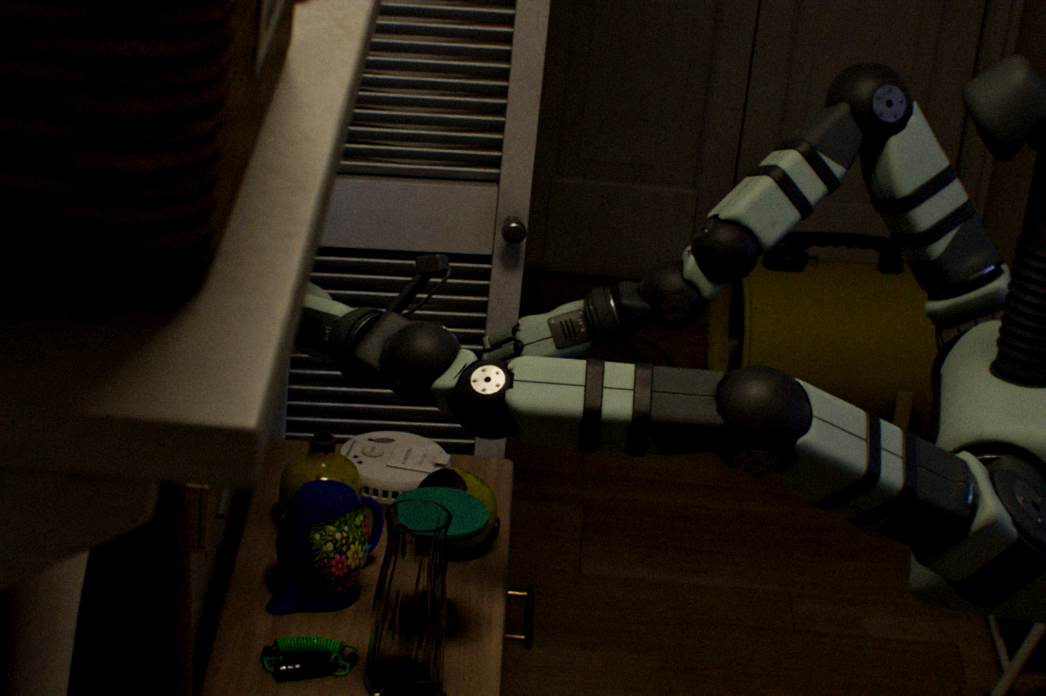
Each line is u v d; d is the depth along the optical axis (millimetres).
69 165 701
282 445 2935
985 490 2113
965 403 2294
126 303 730
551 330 2459
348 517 2569
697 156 5348
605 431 2007
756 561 4384
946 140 5308
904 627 4221
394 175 3233
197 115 706
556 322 2461
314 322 2111
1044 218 2247
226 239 781
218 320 725
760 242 2429
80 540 683
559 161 5361
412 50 3150
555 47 5233
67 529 681
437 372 2031
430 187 3220
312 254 800
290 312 738
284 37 909
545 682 3959
